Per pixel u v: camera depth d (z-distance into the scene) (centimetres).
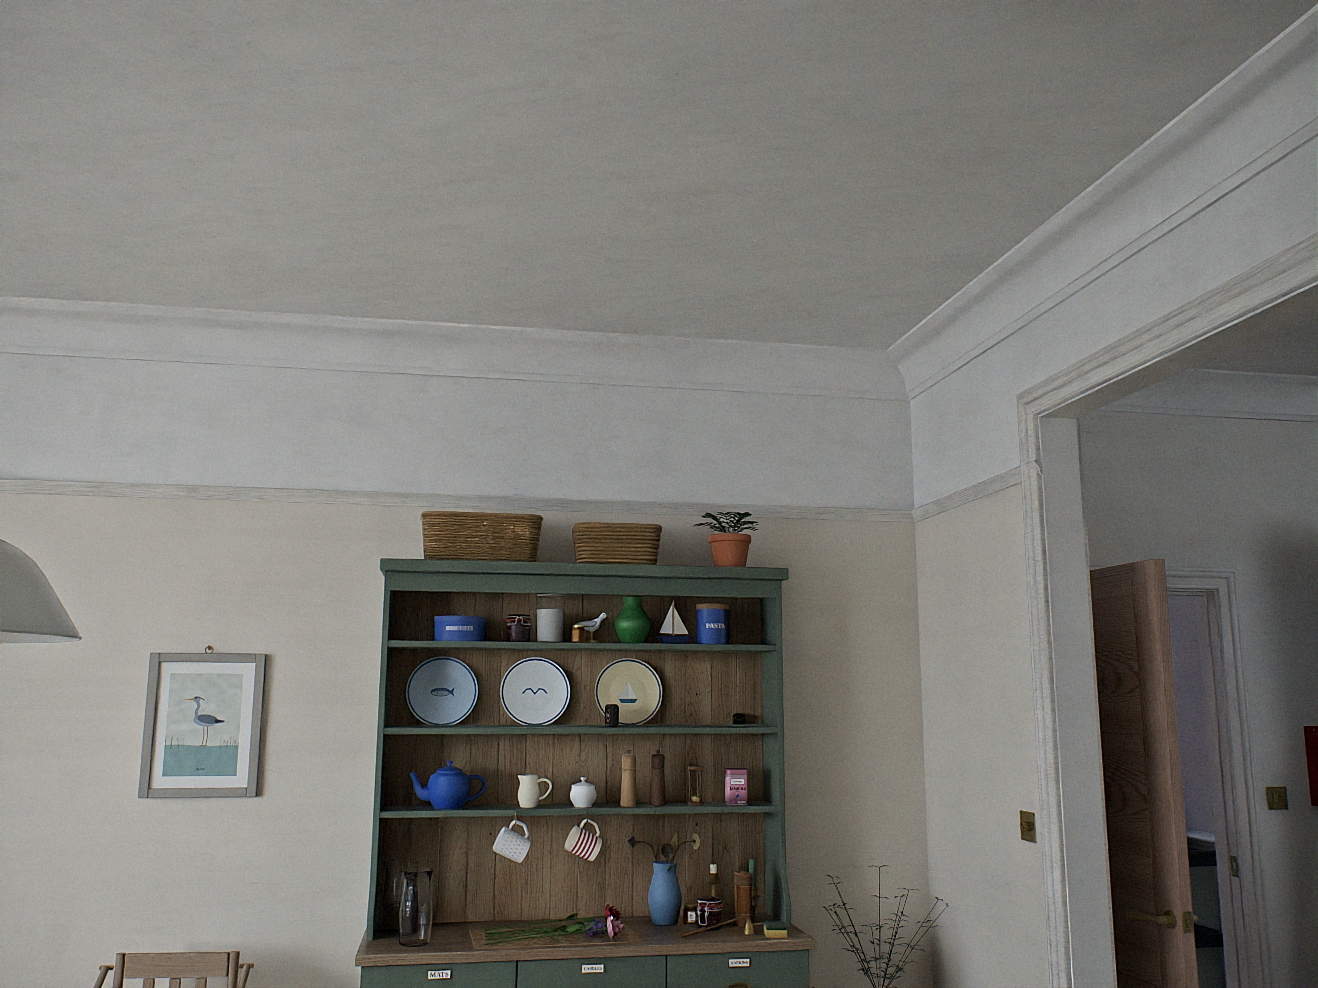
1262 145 239.9
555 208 298.0
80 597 366.0
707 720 392.0
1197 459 450.4
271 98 243.5
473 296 363.6
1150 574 337.1
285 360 389.6
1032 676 328.0
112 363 381.1
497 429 401.0
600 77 234.9
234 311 376.8
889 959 354.8
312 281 350.9
